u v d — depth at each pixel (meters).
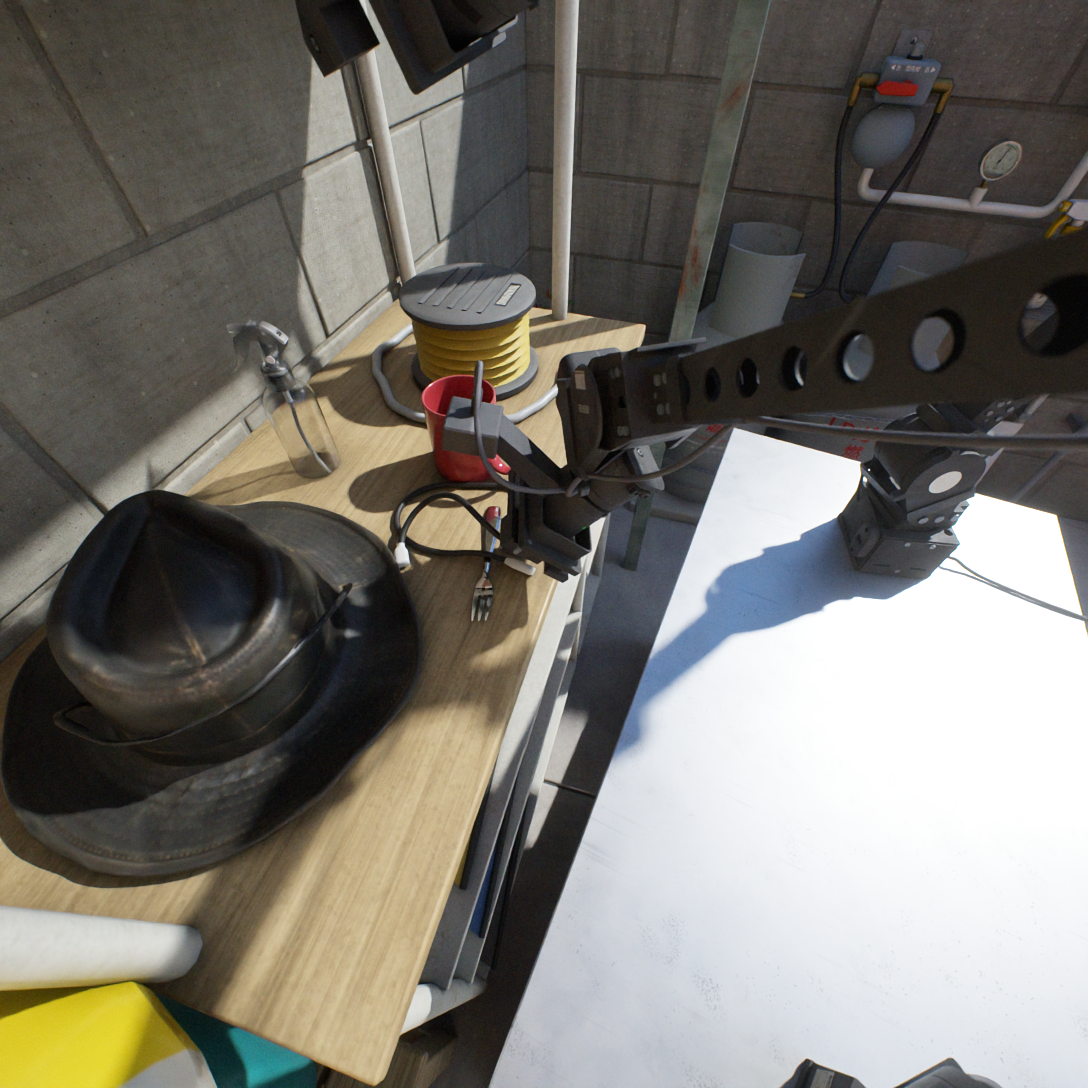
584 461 0.361
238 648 0.337
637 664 1.311
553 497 0.431
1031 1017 0.368
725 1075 0.346
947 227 1.223
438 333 0.649
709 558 0.637
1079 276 0.123
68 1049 0.233
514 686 0.441
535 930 0.954
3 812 0.370
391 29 0.251
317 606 0.416
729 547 0.649
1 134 0.375
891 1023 0.364
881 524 0.591
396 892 0.344
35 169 0.397
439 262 1.029
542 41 1.175
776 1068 0.348
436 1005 0.468
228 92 0.530
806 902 0.410
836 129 1.149
